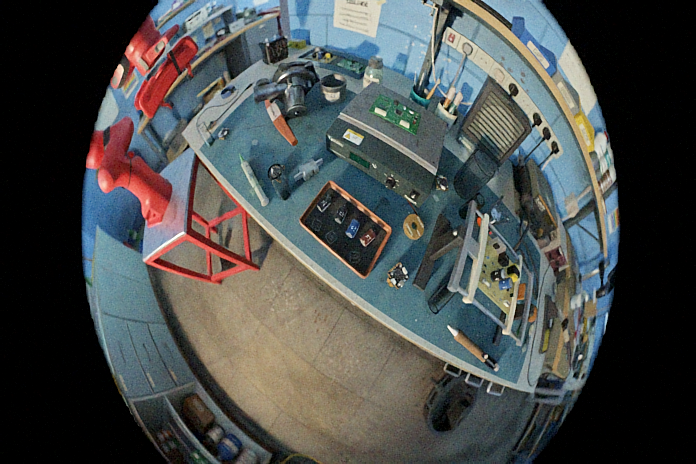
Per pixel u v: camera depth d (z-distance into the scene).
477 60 0.282
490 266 0.211
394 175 0.299
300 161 0.349
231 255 0.681
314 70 0.338
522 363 0.221
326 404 0.778
